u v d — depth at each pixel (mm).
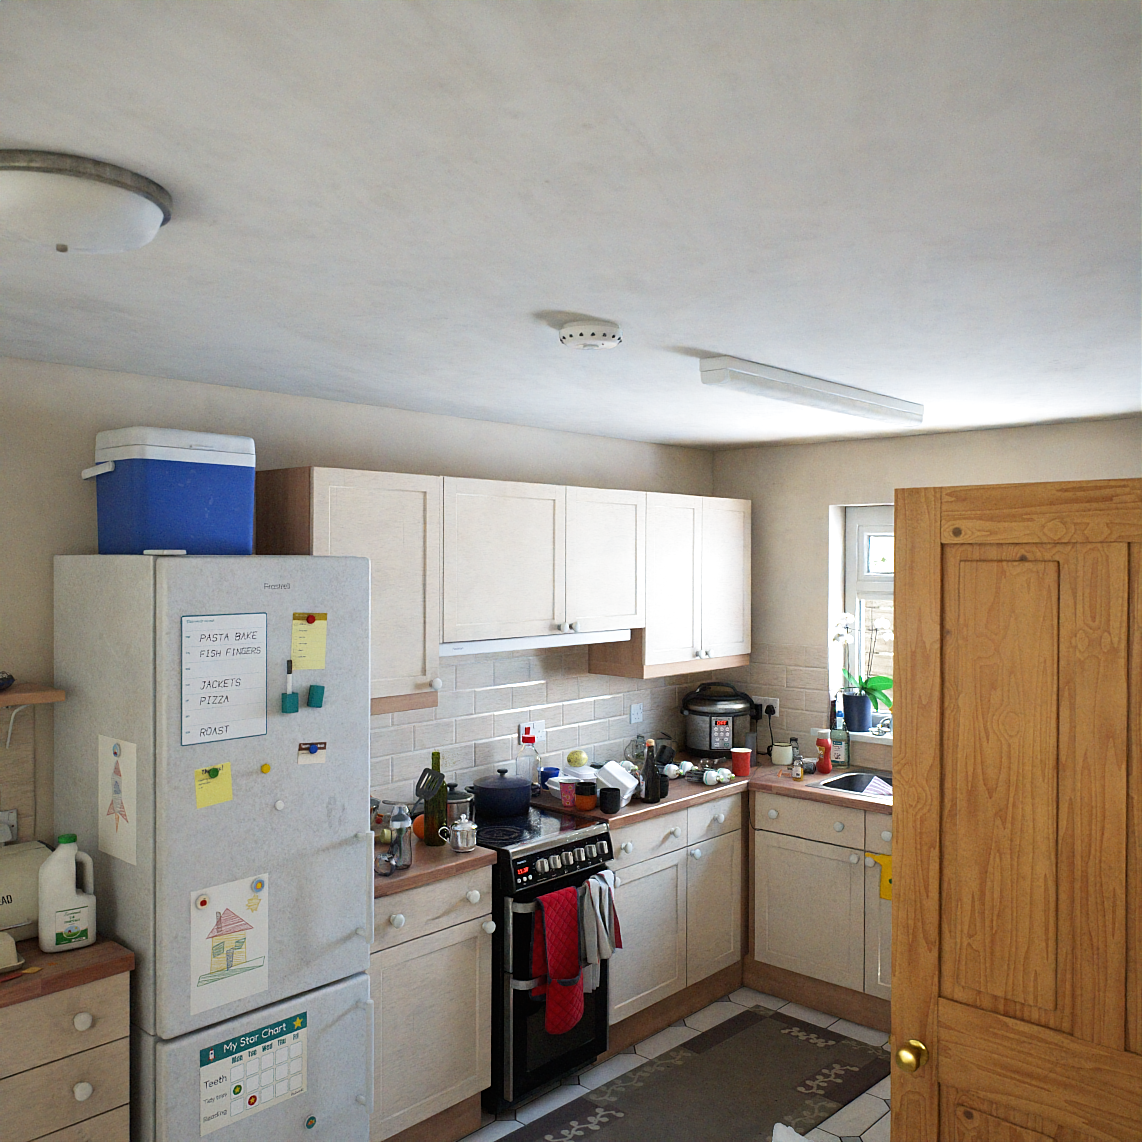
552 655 4417
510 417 4035
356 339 2591
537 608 3905
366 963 2910
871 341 2593
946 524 2216
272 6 1021
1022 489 2112
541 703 4368
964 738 2197
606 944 3576
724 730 4848
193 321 2398
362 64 1141
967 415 3932
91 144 1366
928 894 2245
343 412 3639
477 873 3331
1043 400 3552
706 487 5242
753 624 5126
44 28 1066
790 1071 3786
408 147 1373
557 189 1528
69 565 2827
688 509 4599
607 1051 3887
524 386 3298
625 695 4773
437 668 3543
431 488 3517
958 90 1200
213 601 2563
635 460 4825
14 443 2851
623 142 1354
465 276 2004
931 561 2238
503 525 3772
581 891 3561
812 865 4271
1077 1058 2046
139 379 3105
